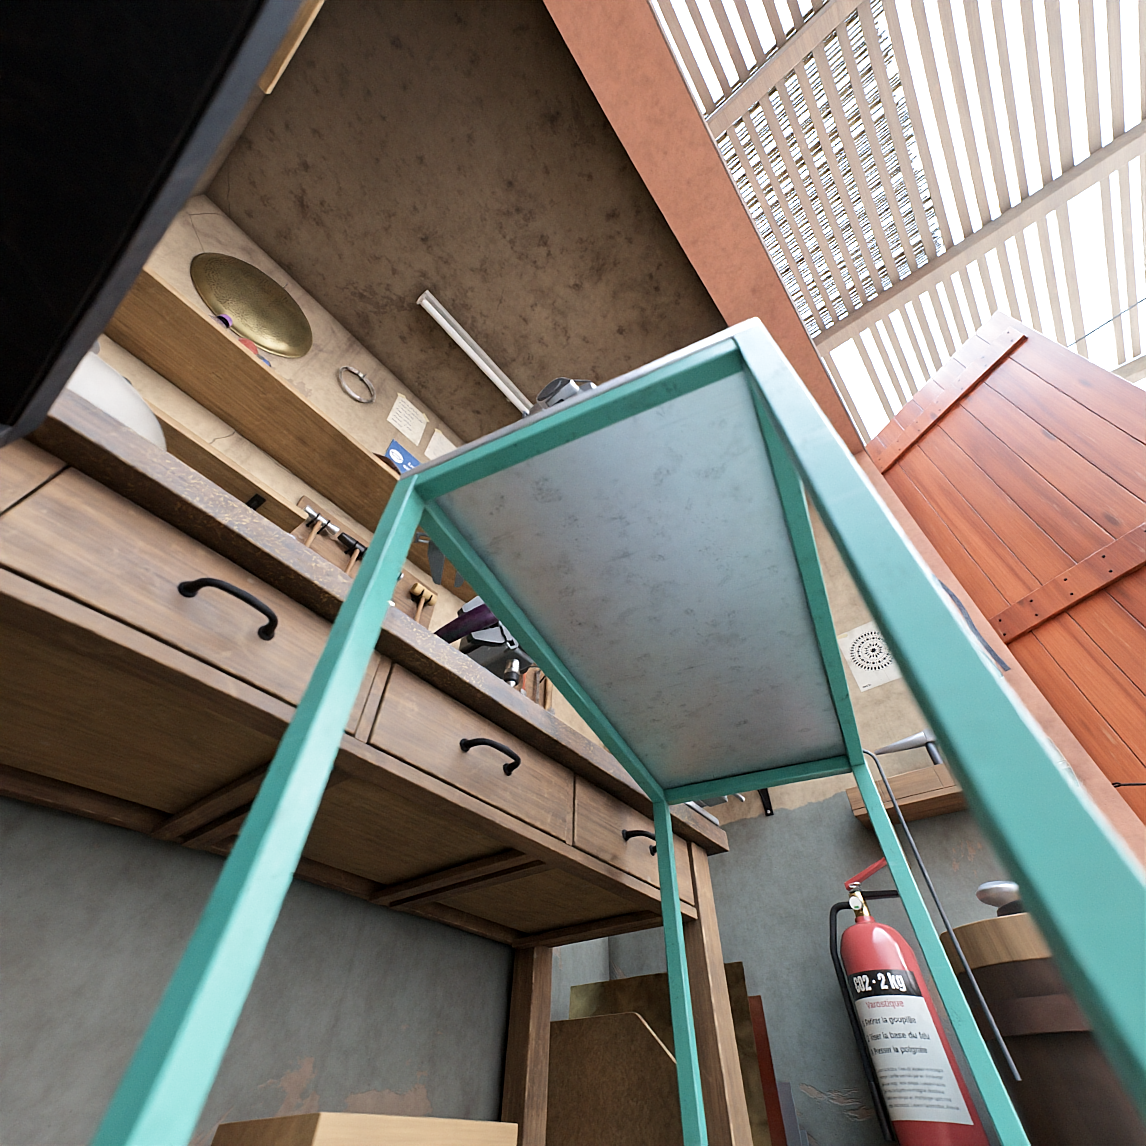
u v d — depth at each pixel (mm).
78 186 350
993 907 1203
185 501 617
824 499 296
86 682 641
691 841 1256
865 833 1428
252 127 1679
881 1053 1069
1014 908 910
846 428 2158
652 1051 1187
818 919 1385
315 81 1604
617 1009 1347
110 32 304
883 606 238
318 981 1037
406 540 525
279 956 1006
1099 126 2514
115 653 557
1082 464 1807
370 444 1880
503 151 1698
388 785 750
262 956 987
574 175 1736
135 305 1244
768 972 1388
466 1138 742
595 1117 1188
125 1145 229
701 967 1088
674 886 944
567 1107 1234
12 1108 733
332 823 910
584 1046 1281
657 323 2043
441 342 2106
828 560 2012
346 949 1098
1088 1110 743
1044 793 172
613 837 1034
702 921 1137
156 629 573
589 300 1992
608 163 1713
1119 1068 147
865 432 3537
